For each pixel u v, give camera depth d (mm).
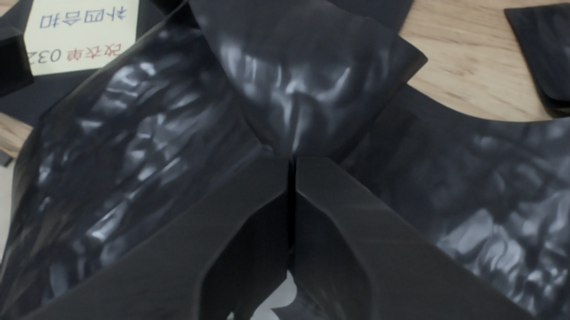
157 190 144
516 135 165
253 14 112
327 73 103
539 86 202
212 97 162
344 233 67
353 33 107
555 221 148
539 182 154
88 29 230
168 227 69
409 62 109
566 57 208
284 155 102
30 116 203
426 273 57
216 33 110
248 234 74
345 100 104
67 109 179
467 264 150
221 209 75
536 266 145
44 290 144
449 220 157
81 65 217
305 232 83
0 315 149
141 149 161
